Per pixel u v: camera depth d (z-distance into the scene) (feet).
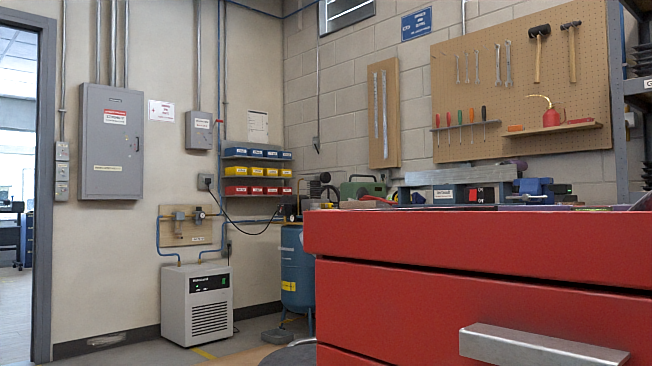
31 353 8.836
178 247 10.811
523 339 1.254
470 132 8.573
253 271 12.232
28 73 19.753
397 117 9.984
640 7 6.516
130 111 9.834
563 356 1.145
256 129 12.525
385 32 10.440
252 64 12.549
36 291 8.806
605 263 1.174
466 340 1.344
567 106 7.317
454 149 8.815
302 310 10.246
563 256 1.249
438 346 1.540
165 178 10.676
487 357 1.294
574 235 1.230
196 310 9.645
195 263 11.089
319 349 1.979
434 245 1.556
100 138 9.385
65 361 8.876
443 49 9.060
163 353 9.287
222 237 11.247
